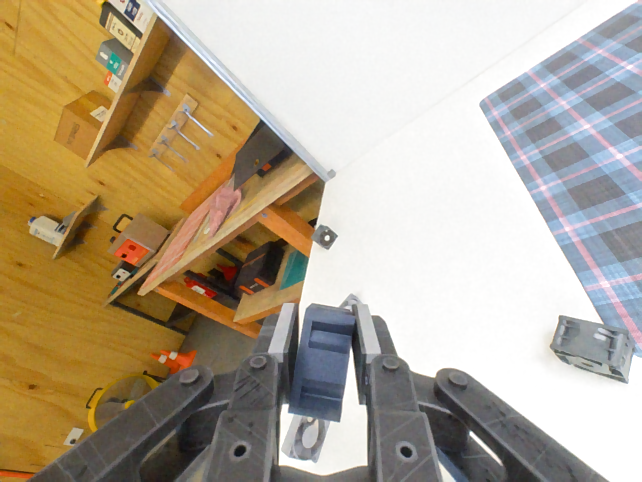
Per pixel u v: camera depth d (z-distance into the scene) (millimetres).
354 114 683
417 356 327
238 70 639
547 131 383
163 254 1942
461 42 552
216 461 53
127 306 2870
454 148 503
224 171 1845
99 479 54
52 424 2270
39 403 2259
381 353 93
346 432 333
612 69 369
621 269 245
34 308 2436
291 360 103
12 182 2234
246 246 2385
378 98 648
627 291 234
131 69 1203
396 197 539
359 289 461
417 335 343
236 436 58
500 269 319
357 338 106
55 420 2290
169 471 73
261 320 2314
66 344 2503
